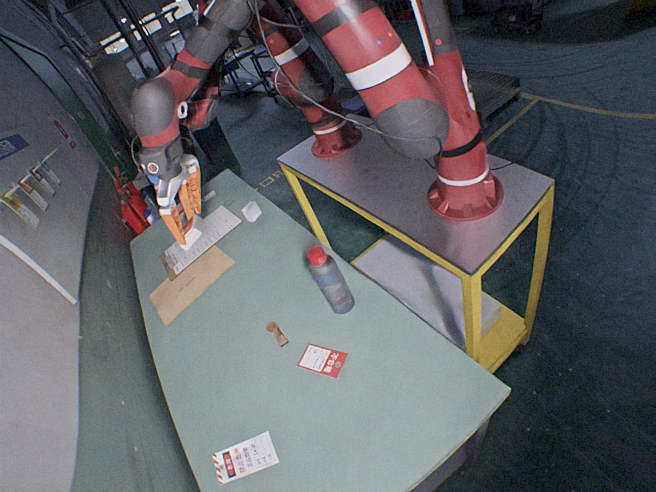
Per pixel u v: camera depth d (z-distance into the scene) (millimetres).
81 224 982
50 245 682
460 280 1428
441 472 966
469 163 727
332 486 503
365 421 580
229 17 545
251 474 561
